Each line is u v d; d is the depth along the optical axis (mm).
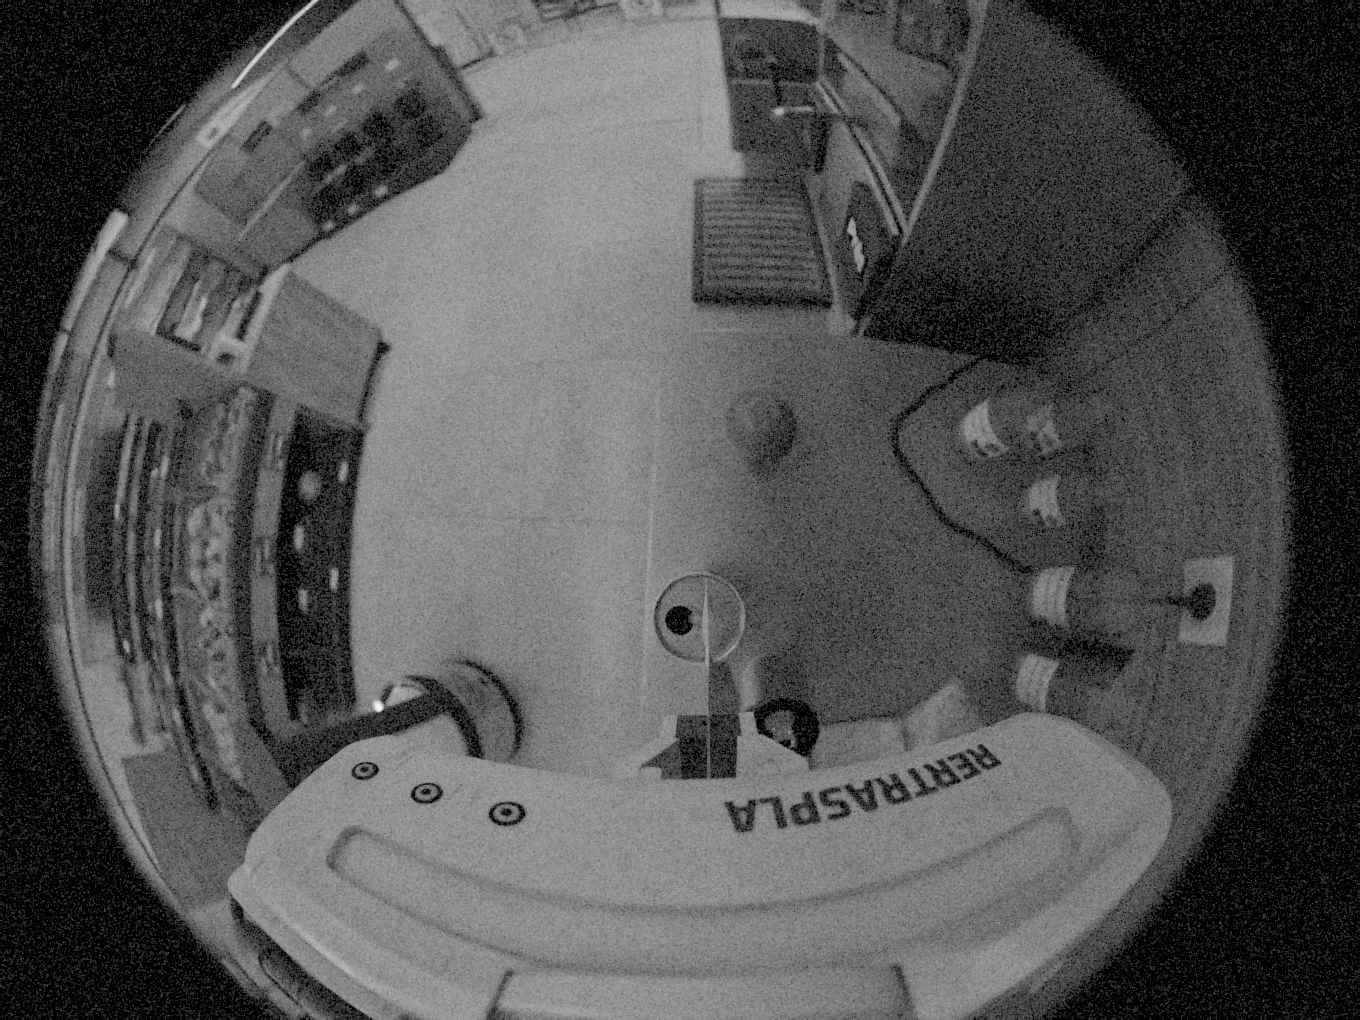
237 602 831
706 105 1534
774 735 239
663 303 1385
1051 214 157
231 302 1982
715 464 397
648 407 1347
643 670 387
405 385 1569
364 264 1840
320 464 1493
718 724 116
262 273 2454
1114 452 251
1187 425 111
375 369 1634
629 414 1355
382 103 1221
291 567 1480
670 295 1385
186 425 880
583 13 2516
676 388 413
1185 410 110
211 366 636
